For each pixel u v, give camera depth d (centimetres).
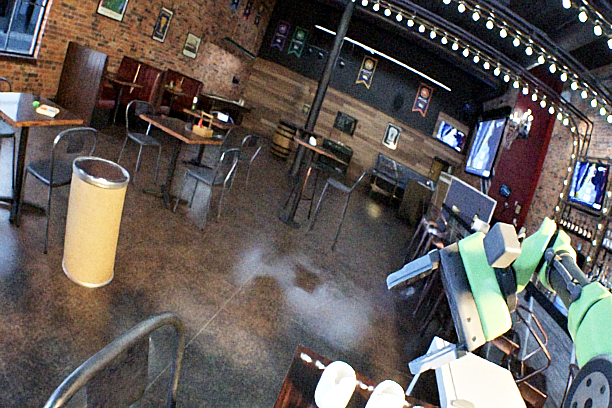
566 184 639.9
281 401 68.0
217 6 943.9
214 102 984.5
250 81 1400.2
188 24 844.8
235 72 1250.9
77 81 488.1
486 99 1126.0
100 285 206.7
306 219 585.8
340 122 1350.7
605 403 13.0
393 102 1304.2
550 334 227.6
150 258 271.7
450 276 32.7
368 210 914.2
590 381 15.3
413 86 1280.8
